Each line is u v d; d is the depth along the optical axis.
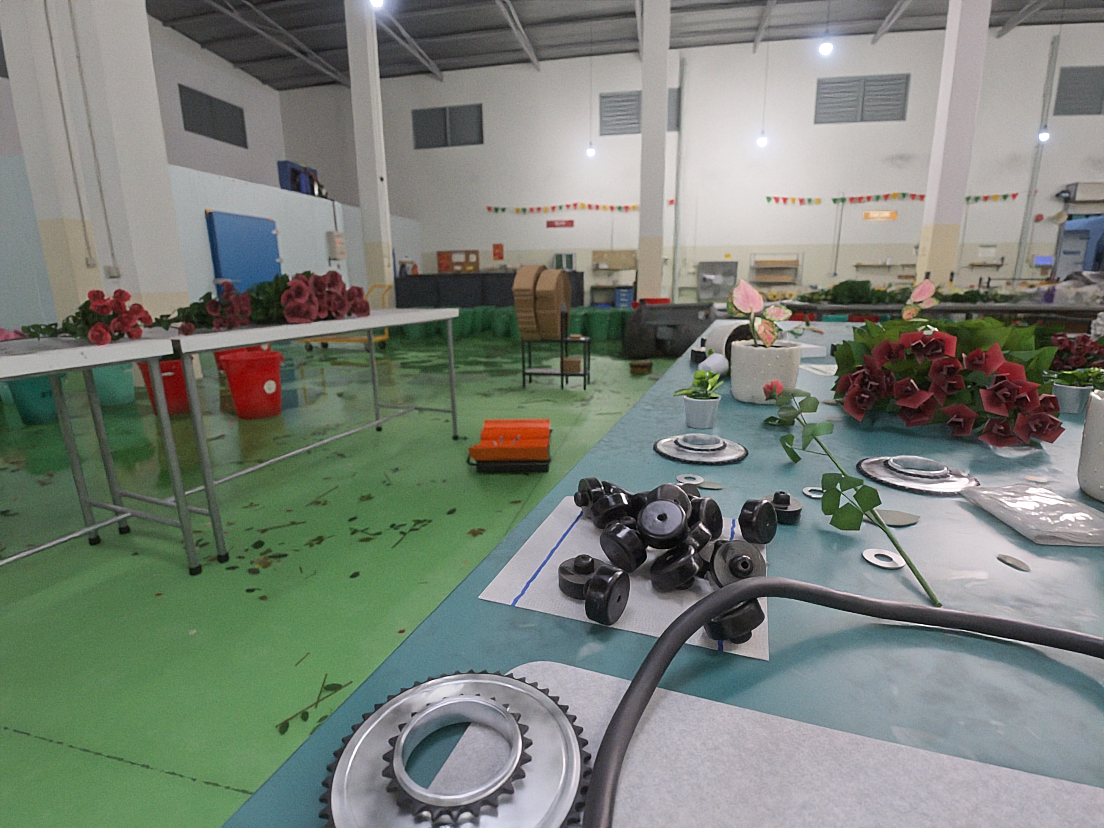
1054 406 0.714
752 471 0.658
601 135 15.572
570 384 5.299
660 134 10.458
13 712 1.250
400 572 1.898
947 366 0.762
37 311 7.190
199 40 13.974
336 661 1.447
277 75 16.166
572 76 15.310
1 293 7.254
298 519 2.333
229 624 1.605
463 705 0.278
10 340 1.689
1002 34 12.745
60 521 2.318
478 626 0.368
